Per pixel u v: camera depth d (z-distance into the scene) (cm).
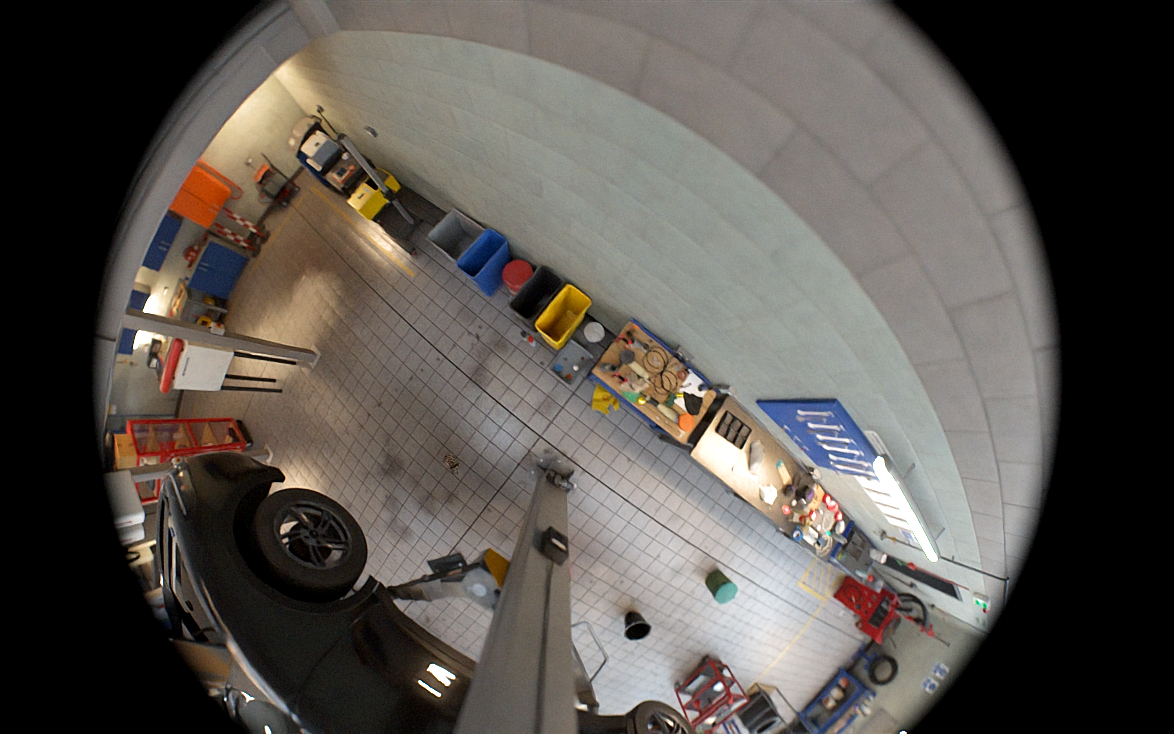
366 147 248.7
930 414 65.5
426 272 307.7
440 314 304.4
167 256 154.2
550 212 164.8
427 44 72.6
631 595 287.0
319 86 144.3
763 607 290.3
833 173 45.6
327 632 64.9
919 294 46.6
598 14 42.8
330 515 122.5
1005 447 34.0
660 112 65.2
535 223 191.6
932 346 51.3
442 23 59.4
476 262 273.1
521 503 291.7
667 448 303.7
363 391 292.5
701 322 160.5
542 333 244.1
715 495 301.6
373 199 226.6
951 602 118.4
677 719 116.4
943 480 73.5
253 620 43.3
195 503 52.6
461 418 296.3
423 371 298.3
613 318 260.5
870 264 55.5
